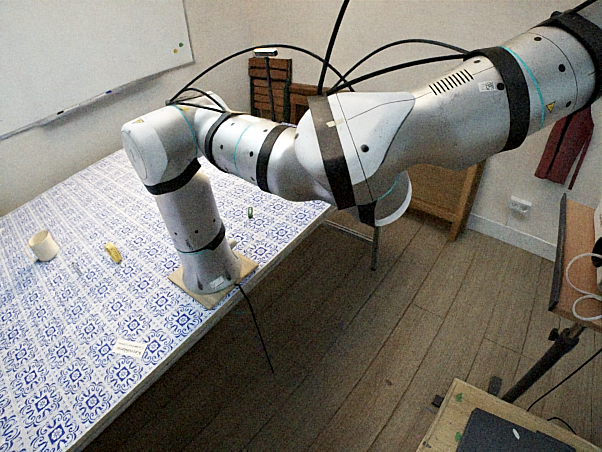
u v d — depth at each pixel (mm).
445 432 477
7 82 1146
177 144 528
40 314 688
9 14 1077
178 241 653
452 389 541
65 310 703
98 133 1642
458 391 536
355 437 1088
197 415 1168
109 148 1736
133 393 554
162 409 1179
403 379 1267
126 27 1504
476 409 478
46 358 587
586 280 456
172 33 1753
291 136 418
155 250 880
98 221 1012
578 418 1002
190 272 716
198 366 1353
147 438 1070
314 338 1459
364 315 1545
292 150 408
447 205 1951
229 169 493
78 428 472
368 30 1710
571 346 609
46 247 833
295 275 1779
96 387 544
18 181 1336
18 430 464
